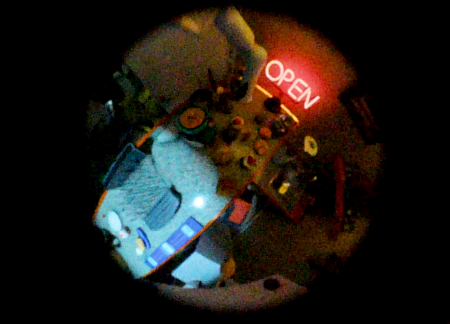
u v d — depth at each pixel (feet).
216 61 1.520
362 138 0.727
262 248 2.330
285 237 2.098
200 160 1.312
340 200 1.131
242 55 0.863
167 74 1.373
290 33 0.521
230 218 2.822
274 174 2.367
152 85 1.421
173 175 1.212
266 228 3.074
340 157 1.313
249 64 0.861
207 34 0.853
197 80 1.900
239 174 1.345
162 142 1.254
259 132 1.531
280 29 0.539
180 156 1.282
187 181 1.227
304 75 0.925
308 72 0.841
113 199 0.903
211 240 2.236
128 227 0.859
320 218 1.660
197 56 1.257
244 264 2.120
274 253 1.863
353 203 0.934
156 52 0.808
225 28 0.381
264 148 1.387
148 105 3.675
